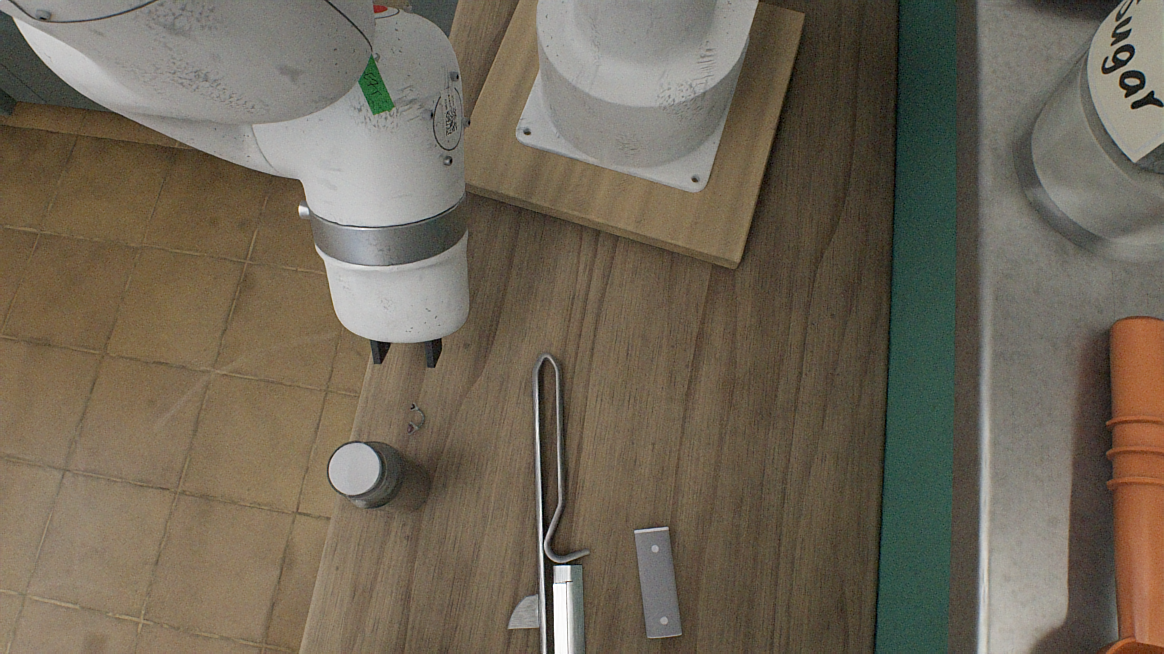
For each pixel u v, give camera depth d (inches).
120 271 50.50
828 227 19.05
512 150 19.13
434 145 12.87
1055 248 12.92
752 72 19.69
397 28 12.11
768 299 18.52
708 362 18.08
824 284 18.61
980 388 12.35
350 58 9.84
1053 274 12.78
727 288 18.62
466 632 16.40
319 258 50.51
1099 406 12.10
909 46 19.92
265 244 50.88
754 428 17.60
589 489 17.26
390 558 16.89
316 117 12.23
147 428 47.32
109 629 43.82
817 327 18.29
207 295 49.88
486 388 17.99
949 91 16.81
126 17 7.41
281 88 9.33
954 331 14.86
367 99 11.85
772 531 16.92
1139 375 11.45
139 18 7.49
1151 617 10.24
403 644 16.35
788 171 19.53
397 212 13.11
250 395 47.84
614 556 16.82
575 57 16.44
